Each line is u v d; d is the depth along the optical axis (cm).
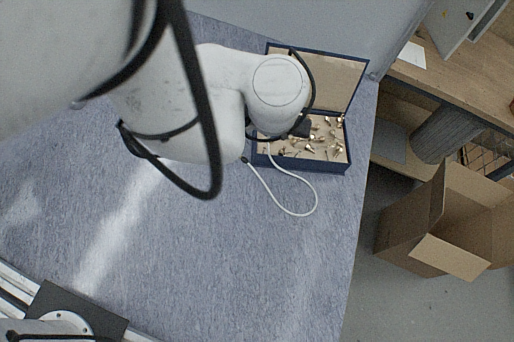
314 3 78.9
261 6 85.1
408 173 158.9
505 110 100.6
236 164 68.5
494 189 121.2
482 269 117.1
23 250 51.3
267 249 59.8
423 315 145.1
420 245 120.1
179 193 62.7
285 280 57.4
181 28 7.8
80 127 66.5
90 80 8.1
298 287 57.1
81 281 50.9
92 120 68.0
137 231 57.3
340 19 80.3
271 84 29.5
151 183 62.8
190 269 55.5
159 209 60.3
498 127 103.6
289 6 82.2
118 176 62.3
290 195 66.8
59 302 44.6
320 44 89.6
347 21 80.1
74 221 56.0
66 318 42.9
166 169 20.3
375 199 175.9
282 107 29.6
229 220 61.6
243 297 54.6
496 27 131.8
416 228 126.0
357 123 81.3
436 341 138.9
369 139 79.2
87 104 70.0
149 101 19.9
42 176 59.2
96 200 58.9
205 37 88.9
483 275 161.8
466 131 134.4
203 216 61.1
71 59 6.9
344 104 71.7
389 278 152.7
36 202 56.3
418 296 149.9
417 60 104.1
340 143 69.8
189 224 59.8
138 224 58.0
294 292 56.5
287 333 52.6
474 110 98.3
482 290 156.8
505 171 119.2
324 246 62.1
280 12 84.8
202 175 65.7
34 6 5.2
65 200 57.6
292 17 84.9
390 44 81.3
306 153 67.6
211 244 58.5
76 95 8.1
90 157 63.3
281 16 85.8
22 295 44.2
